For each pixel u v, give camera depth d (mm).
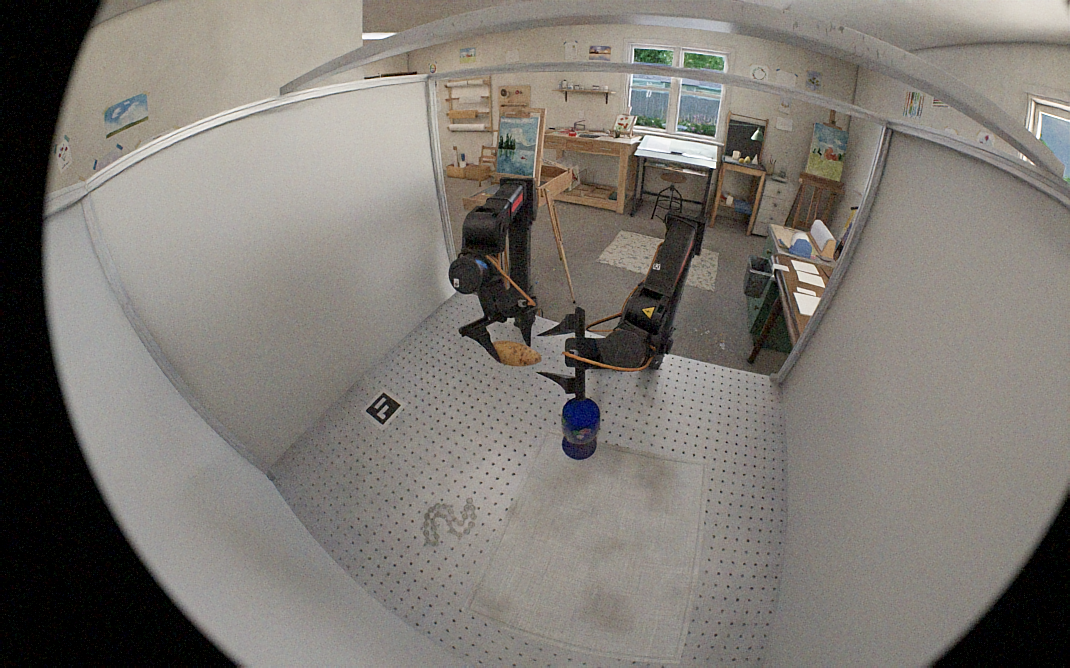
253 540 118
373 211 662
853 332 449
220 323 310
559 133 3791
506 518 438
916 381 241
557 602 300
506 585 319
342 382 617
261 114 336
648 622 262
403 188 740
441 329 883
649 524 437
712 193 3897
